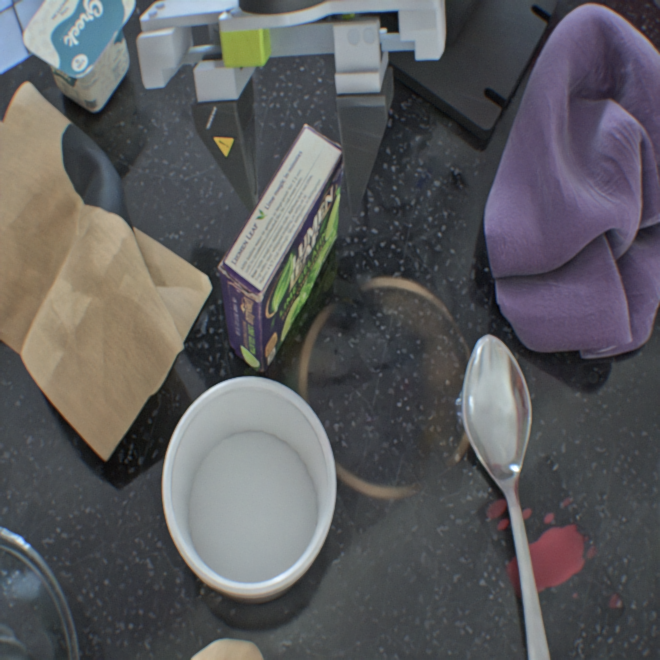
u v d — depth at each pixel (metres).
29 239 0.482
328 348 0.491
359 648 0.432
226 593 0.401
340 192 0.529
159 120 0.544
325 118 0.549
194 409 0.427
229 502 0.450
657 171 0.504
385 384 0.485
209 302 0.498
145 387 0.435
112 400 0.435
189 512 0.447
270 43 0.416
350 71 0.410
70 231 0.480
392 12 0.566
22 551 0.440
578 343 0.477
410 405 0.481
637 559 0.453
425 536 0.455
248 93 0.443
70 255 0.462
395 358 0.491
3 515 0.446
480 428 0.473
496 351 0.475
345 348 0.492
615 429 0.481
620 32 0.504
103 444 0.437
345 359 0.489
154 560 0.443
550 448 0.475
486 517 0.460
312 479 0.457
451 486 0.465
